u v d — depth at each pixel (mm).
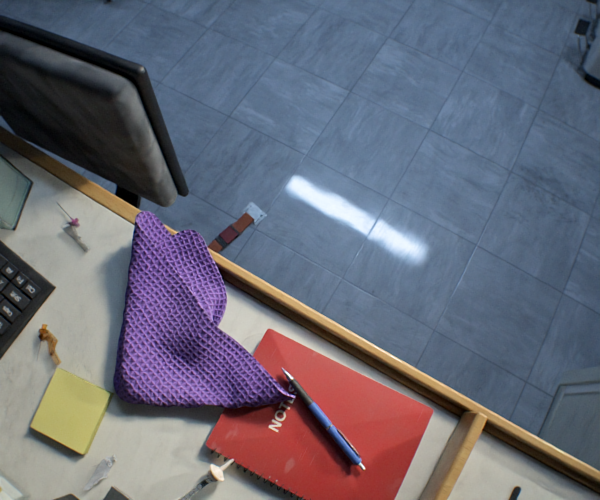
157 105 572
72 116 598
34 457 481
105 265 556
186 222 1375
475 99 1514
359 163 1434
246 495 470
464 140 1460
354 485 462
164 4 1676
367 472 466
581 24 1457
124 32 1632
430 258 1330
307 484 463
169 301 516
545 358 1230
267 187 1410
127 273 552
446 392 488
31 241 567
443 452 477
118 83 509
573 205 1382
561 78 1549
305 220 1373
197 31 1624
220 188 1410
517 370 1221
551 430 1127
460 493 467
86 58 526
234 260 1334
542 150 1448
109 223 574
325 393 493
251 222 1365
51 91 559
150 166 642
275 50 1588
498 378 1215
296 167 1431
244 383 484
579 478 467
